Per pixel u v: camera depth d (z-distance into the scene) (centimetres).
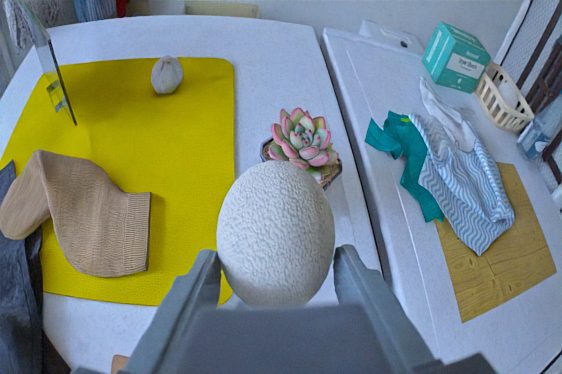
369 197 40.7
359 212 36.2
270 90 44.8
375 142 44.1
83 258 24.9
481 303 32.4
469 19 71.7
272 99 43.8
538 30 54.7
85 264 24.6
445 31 54.2
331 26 74.2
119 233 27.3
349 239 33.7
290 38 54.3
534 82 56.1
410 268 33.9
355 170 39.8
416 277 33.3
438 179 41.1
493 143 54.4
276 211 13.4
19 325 17.9
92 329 22.8
